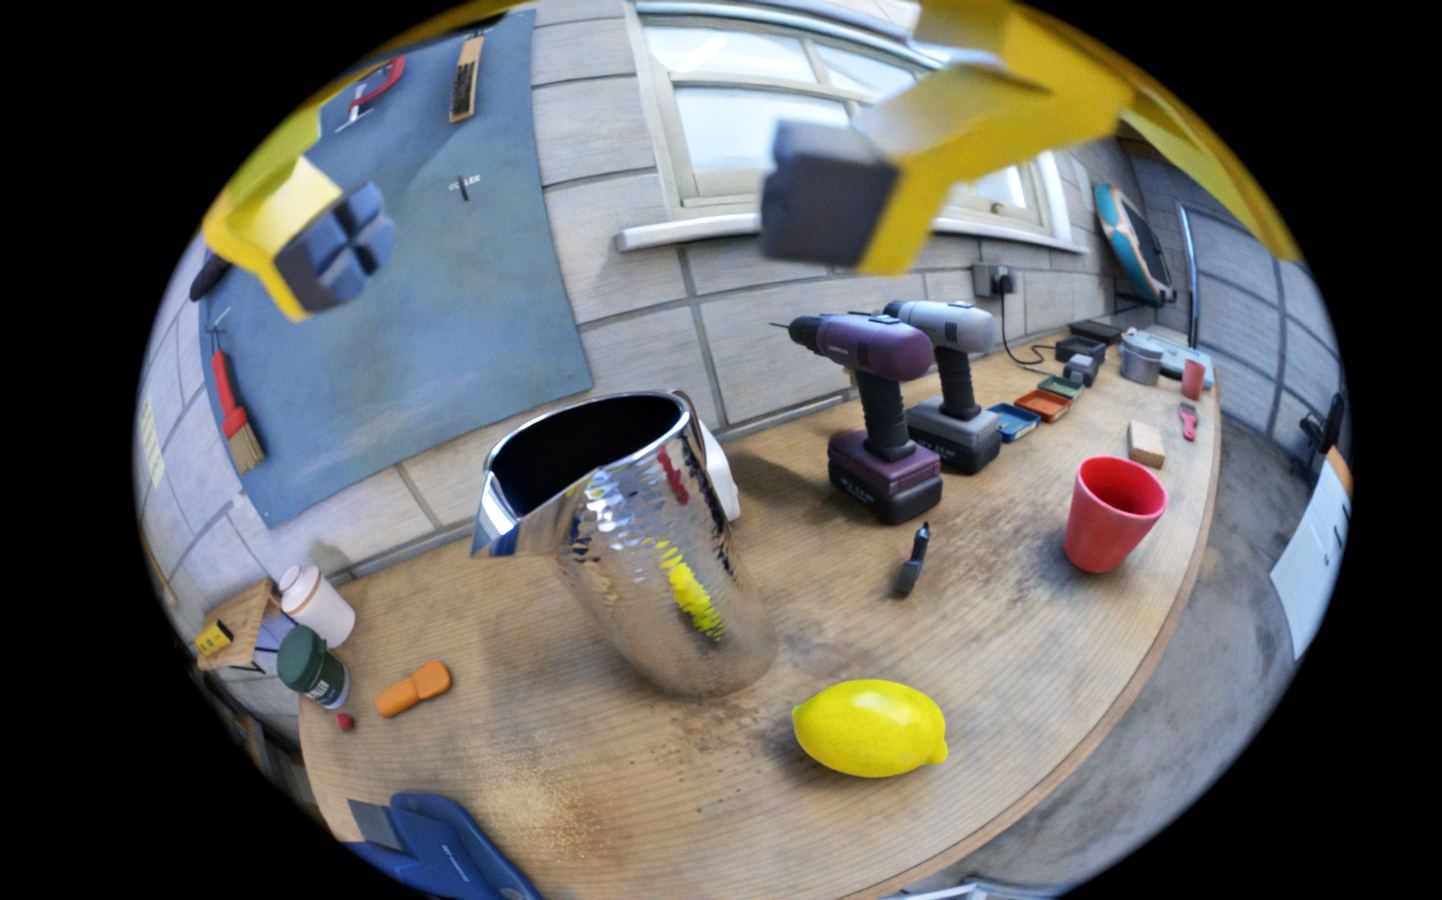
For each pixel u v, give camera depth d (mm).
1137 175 1227
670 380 561
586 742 225
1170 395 557
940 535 387
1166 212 1251
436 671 270
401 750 172
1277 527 584
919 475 400
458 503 485
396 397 374
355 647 291
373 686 241
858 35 363
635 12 193
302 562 356
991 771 151
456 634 333
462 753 192
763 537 433
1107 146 901
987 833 96
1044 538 344
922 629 291
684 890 88
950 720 206
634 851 126
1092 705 163
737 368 599
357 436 360
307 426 308
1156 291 1003
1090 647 214
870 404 389
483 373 423
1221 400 1689
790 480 523
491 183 306
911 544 384
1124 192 1142
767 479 533
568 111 294
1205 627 588
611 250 439
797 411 683
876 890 71
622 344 507
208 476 183
